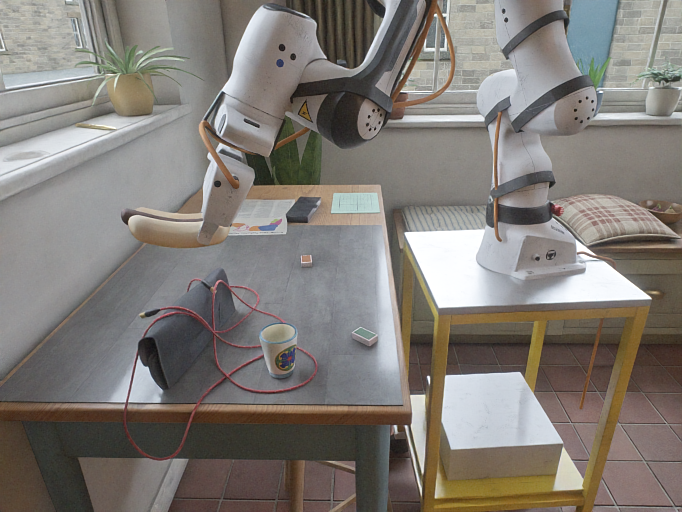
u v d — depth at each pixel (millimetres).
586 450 1507
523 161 928
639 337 933
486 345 2017
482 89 976
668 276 1848
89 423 696
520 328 1946
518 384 1305
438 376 947
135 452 717
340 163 2156
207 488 1400
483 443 1119
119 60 1276
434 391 961
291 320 819
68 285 911
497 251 1003
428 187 2188
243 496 1374
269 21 591
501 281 971
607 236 1770
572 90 802
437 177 2167
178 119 1467
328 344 754
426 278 989
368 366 702
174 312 679
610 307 902
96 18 1307
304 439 695
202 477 1435
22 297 787
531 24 804
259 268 1005
